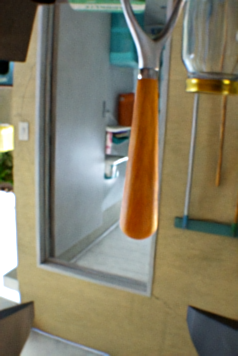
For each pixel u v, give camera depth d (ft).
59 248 8.292
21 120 7.212
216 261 6.206
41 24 6.584
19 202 7.662
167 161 6.194
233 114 5.602
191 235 6.293
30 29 1.396
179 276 6.543
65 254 9.591
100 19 8.598
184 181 6.147
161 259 6.616
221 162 5.690
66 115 7.784
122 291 7.098
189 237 6.315
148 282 6.809
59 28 6.972
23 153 7.355
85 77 8.342
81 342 7.829
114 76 11.236
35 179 7.350
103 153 9.957
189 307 0.590
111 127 10.516
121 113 11.619
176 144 6.071
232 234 5.933
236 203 5.692
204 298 6.436
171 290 6.667
